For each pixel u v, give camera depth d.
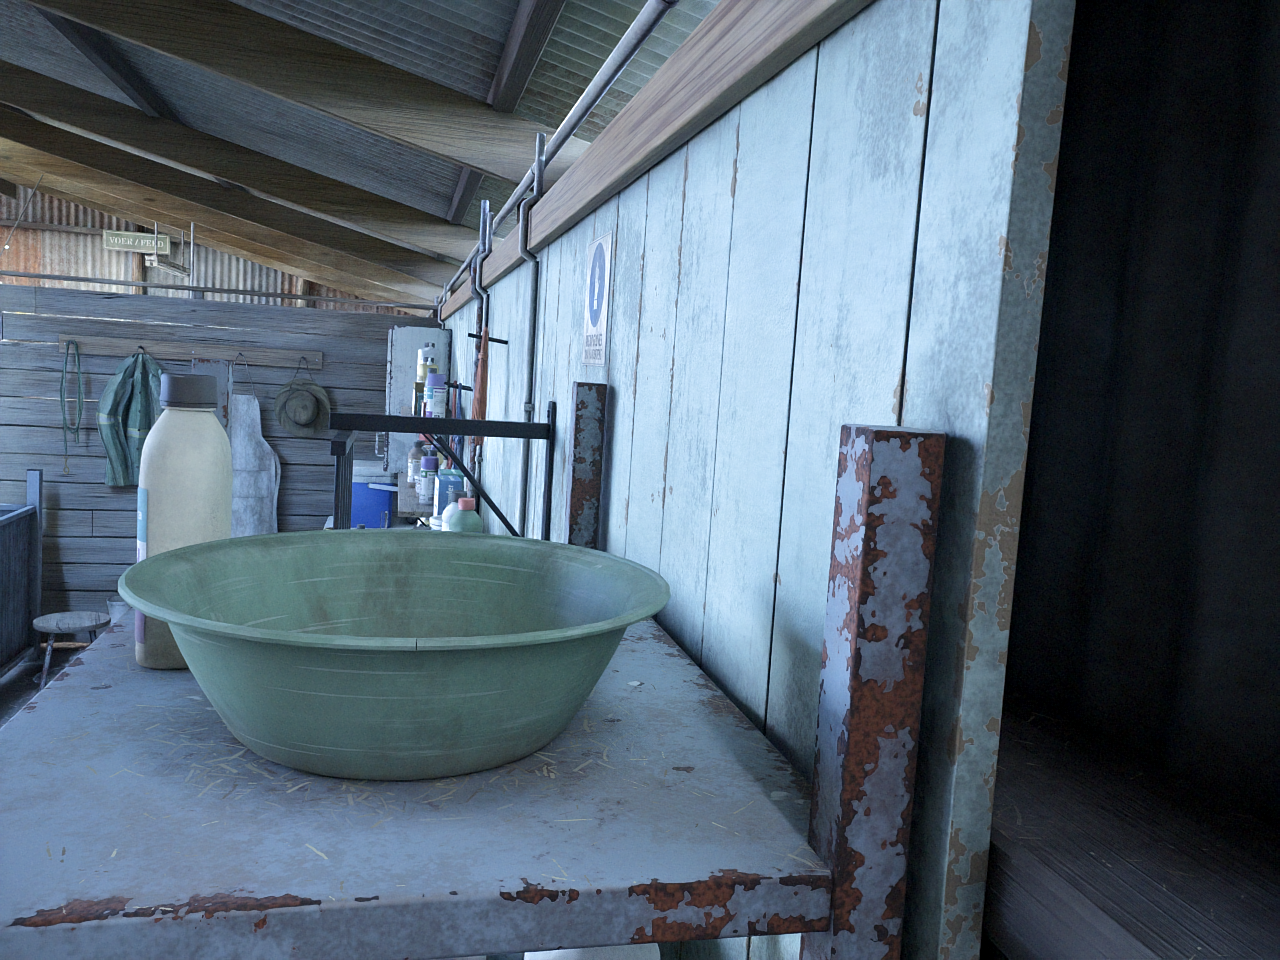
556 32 2.030
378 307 11.548
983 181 0.446
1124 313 0.622
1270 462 0.523
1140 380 0.604
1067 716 0.638
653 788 0.548
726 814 0.522
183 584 0.604
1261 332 0.525
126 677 0.675
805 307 0.635
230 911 0.409
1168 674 0.592
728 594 0.756
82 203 10.573
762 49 0.666
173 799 0.501
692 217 0.894
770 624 0.671
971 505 0.444
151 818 0.481
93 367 5.902
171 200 7.547
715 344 0.814
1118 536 0.614
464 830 0.486
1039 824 0.475
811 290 0.627
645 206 1.072
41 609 5.978
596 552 0.719
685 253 0.911
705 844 0.487
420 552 0.741
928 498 0.454
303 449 6.207
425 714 0.505
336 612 0.707
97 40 3.306
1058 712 0.644
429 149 2.382
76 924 0.396
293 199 4.314
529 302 1.865
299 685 0.494
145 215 9.149
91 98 4.107
